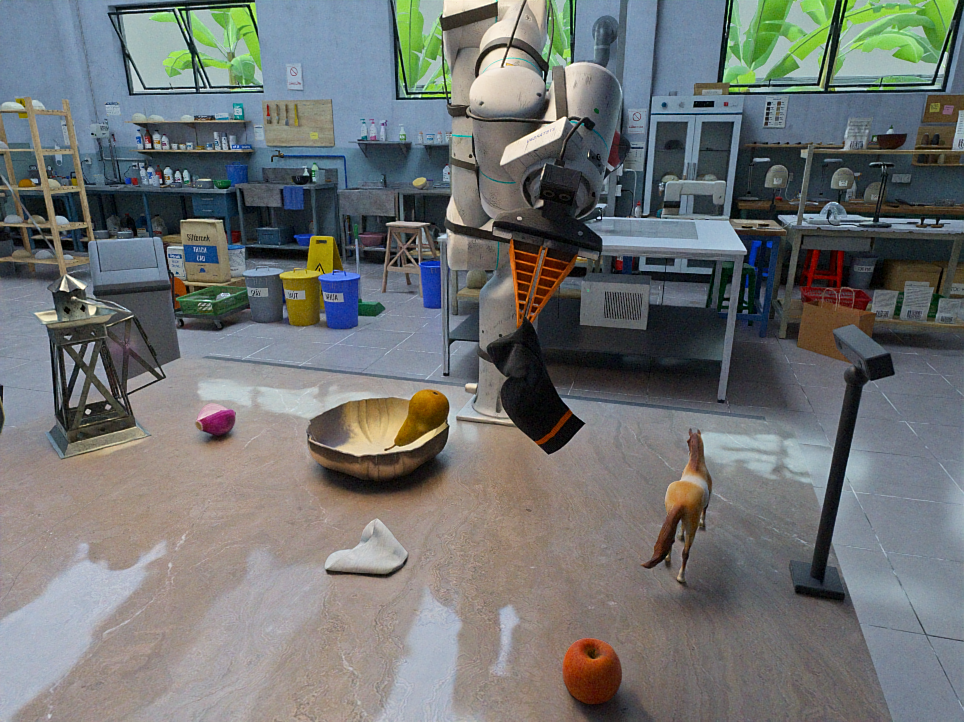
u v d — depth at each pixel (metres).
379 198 7.130
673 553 0.965
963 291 5.916
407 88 7.524
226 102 7.846
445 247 3.708
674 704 0.707
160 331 3.499
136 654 0.775
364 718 0.690
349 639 0.799
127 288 3.366
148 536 1.005
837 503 0.851
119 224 8.549
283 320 5.180
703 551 0.970
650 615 0.839
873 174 6.291
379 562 0.920
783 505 1.092
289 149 7.817
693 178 6.153
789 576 0.914
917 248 6.385
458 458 1.251
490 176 0.927
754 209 6.041
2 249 6.772
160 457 1.254
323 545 0.983
